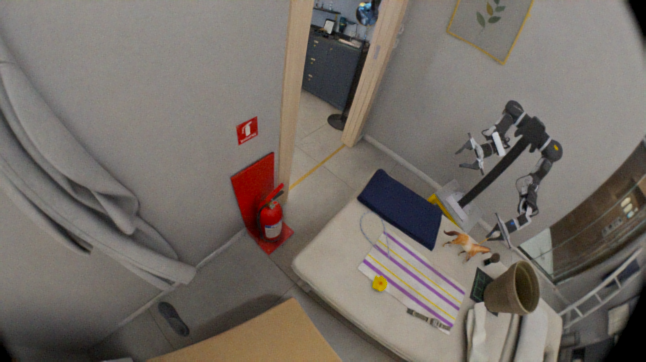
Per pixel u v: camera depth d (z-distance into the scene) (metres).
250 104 0.683
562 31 0.429
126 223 0.363
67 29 0.142
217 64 0.485
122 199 0.398
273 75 0.679
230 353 0.474
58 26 0.123
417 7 1.109
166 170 0.546
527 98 0.853
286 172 1.214
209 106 0.552
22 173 0.106
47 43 0.119
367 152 2.039
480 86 1.098
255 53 0.558
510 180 1.187
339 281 0.628
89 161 0.260
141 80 0.342
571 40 0.401
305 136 2.067
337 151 1.981
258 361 0.472
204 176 0.706
